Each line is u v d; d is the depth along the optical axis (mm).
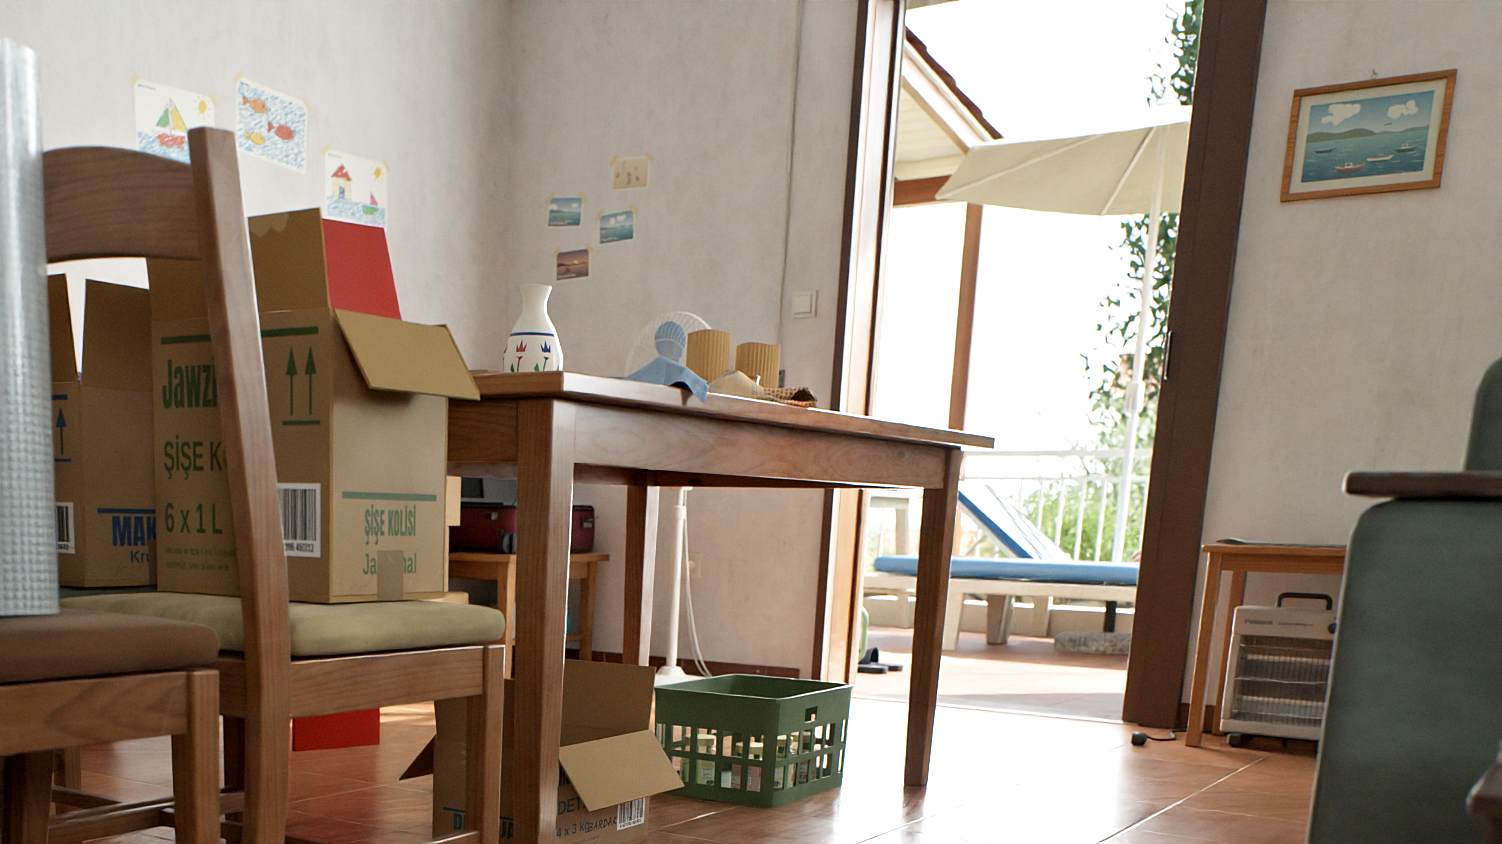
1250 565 3884
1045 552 7530
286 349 1725
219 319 1481
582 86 5271
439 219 5258
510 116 5468
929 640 3252
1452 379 3883
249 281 1492
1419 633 1343
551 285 5474
